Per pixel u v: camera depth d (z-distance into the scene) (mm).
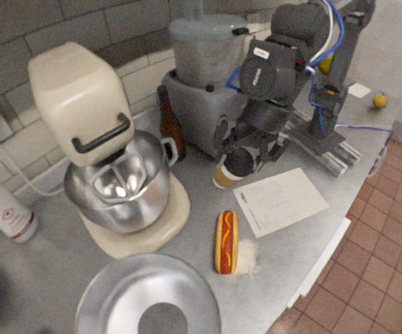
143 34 559
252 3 811
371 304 1166
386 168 1965
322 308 1157
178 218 481
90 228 440
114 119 264
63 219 476
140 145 466
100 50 485
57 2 339
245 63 266
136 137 449
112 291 347
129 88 619
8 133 375
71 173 363
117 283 355
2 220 349
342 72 537
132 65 586
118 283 357
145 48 588
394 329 1054
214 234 497
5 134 370
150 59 623
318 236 508
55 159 520
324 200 578
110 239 425
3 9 262
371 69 1999
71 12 375
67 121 216
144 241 433
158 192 374
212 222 517
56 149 511
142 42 569
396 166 1995
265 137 388
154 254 358
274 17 276
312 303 1177
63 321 324
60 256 412
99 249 441
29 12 305
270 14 932
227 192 578
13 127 388
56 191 530
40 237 433
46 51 313
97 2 408
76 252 426
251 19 845
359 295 1206
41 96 204
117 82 255
